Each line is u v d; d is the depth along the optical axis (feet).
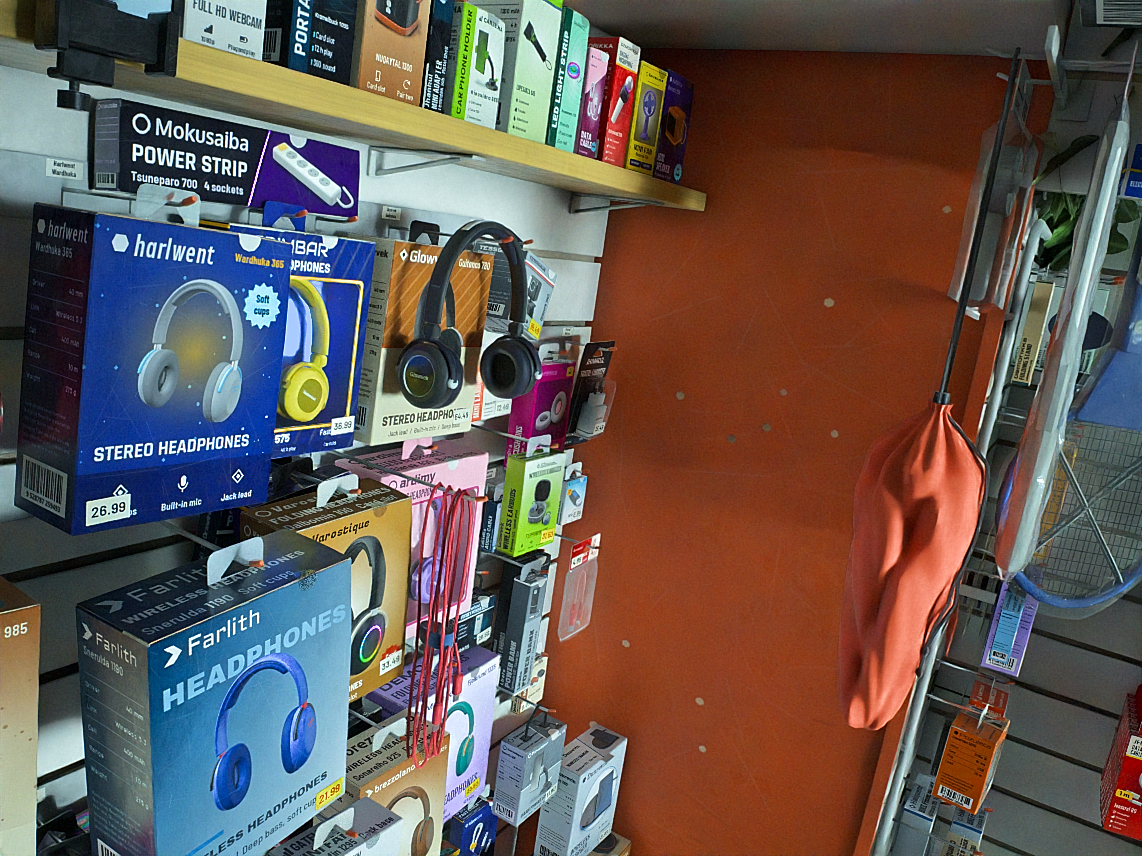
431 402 2.700
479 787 3.932
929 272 3.557
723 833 4.344
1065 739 4.624
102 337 1.684
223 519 2.541
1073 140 3.147
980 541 4.767
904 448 2.856
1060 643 4.595
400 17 2.288
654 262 4.228
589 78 3.121
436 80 2.489
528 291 3.333
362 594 2.601
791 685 4.069
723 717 4.279
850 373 3.776
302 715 2.103
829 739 3.994
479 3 2.765
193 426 1.921
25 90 1.978
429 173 3.195
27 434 1.781
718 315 4.079
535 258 3.328
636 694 4.539
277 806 2.092
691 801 4.426
